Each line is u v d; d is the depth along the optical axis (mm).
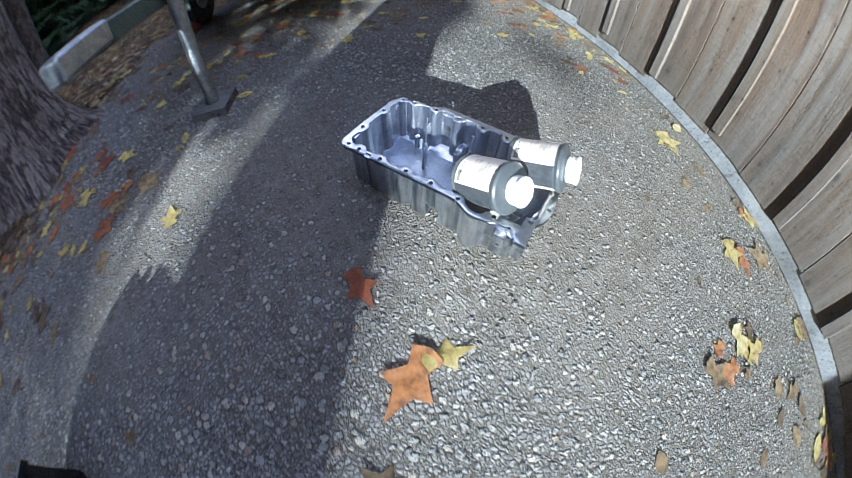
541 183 507
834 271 353
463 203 510
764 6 422
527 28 1359
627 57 1159
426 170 699
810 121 401
